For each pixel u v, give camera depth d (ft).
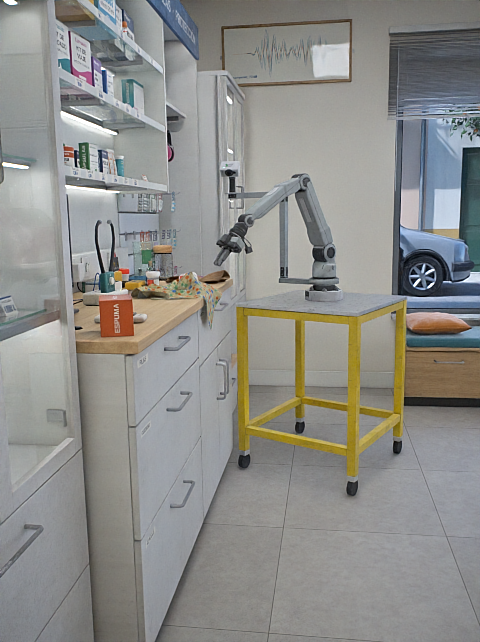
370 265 13.316
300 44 12.715
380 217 13.119
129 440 4.559
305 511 8.003
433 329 12.056
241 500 8.343
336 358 13.761
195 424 6.621
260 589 6.338
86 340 4.474
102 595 4.804
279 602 6.119
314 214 8.744
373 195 13.062
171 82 10.699
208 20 12.918
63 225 4.148
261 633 5.667
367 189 13.058
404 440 10.476
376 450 10.048
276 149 13.173
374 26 12.503
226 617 5.902
